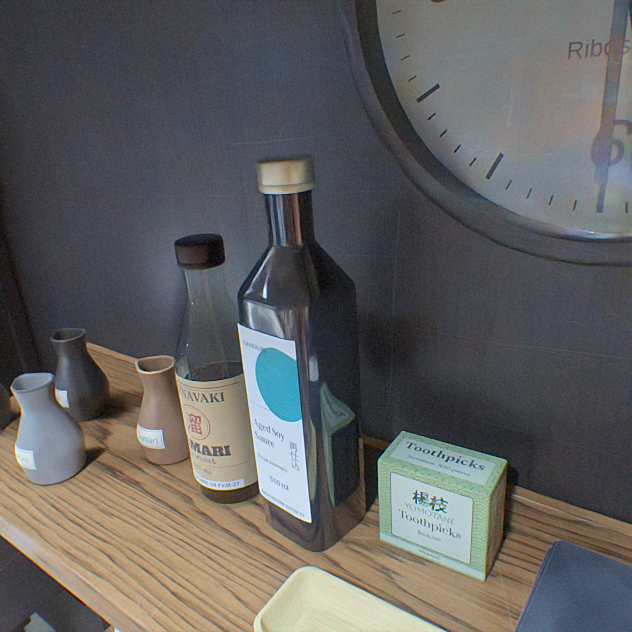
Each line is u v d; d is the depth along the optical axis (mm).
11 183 680
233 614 344
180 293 553
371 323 422
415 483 354
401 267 389
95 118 537
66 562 395
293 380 333
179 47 442
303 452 351
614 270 307
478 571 350
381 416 449
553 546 361
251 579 369
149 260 565
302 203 320
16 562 832
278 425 357
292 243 326
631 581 330
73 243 642
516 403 372
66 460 473
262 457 383
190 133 468
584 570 340
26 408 460
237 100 425
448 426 412
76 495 464
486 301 360
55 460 467
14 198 688
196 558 389
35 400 457
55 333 567
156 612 350
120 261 597
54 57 543
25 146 631
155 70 467
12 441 549
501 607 335
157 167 508
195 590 364
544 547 375
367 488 444
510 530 391
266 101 409
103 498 457
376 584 357
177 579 373
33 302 757
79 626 1075
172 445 481
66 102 556
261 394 359
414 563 371
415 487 355
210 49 424
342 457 373
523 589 345
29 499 463
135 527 423
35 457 462
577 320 329
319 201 412
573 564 345
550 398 356
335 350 343
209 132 454
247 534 407
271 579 367
